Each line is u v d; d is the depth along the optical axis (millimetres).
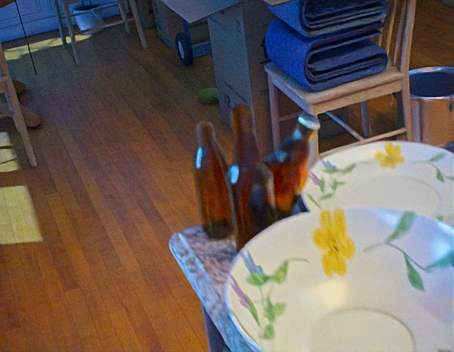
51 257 2829
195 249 1186
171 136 3584
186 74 4238
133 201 3107
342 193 1225
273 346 909
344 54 2788
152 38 4840
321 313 992
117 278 2662
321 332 972
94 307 2538
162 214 2992
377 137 2892
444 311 933
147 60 4507
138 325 2429
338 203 1199
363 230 1025
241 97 3260
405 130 2923
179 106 3872
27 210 3152
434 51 4070
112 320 2467
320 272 1020
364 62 2771
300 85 2802
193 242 1204
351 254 1025
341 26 2660
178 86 4102
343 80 2757
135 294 2571
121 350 2338
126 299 2553
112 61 4567
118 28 5103
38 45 5001
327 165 1267
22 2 5102
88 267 2743
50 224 3033
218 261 1151
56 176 3381
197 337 2345
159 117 3787
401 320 968
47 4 5171
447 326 913
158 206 3048
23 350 2396
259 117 3184
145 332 2396
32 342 2424
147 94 4060
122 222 2978
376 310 992
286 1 2377
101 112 3930
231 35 3136
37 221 3066
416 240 993
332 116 3099
